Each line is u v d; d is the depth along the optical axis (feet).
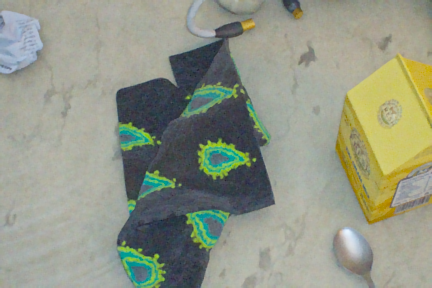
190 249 2.902
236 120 2.974
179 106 3.124
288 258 2.952
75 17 3.327
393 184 2.771
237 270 2.937
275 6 3.340
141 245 2.909
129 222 2.874
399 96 2.696
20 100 3.190
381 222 2.999
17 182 3.065
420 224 2.995
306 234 2.985
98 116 3.163
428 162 2.720
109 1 3.353
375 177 2.778
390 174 2.699
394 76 2.714
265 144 3.028
